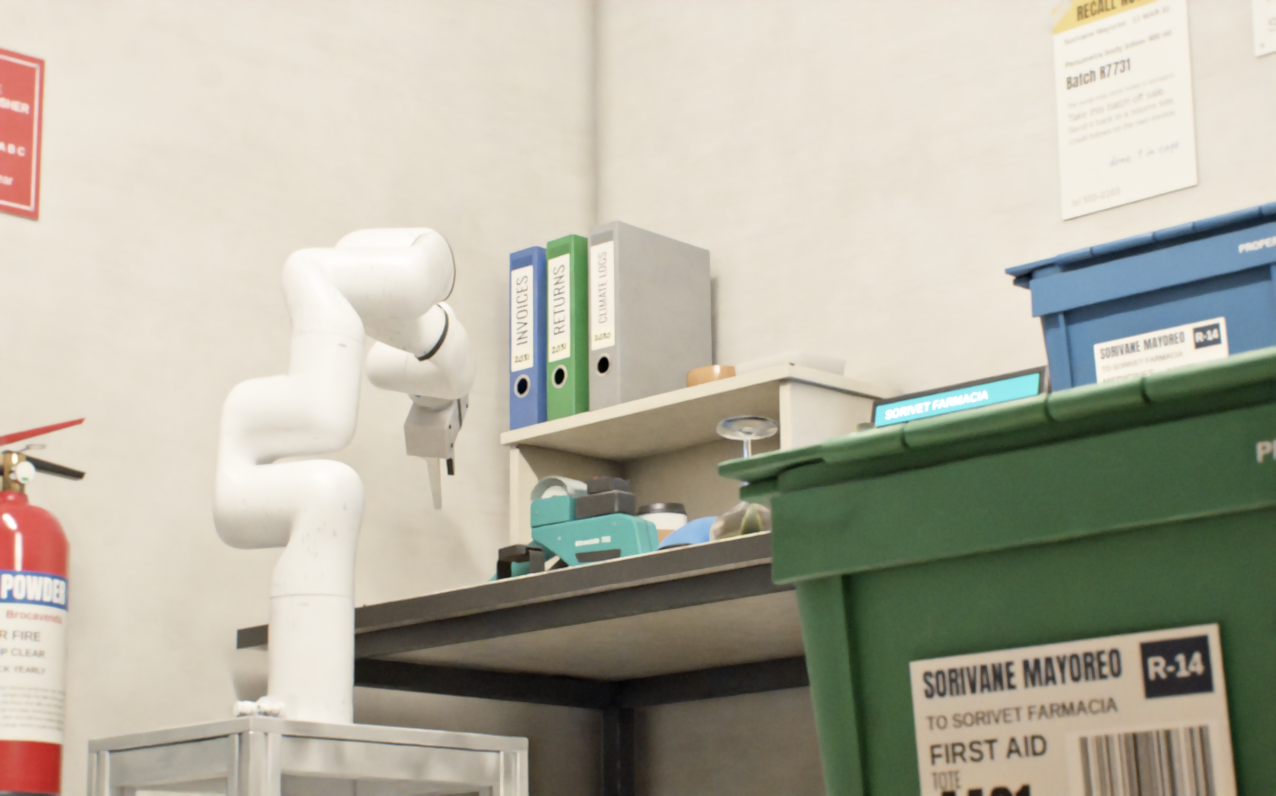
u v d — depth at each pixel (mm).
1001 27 3563
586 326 3768
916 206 3629
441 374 3392
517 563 3250
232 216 3604
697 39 3999
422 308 3074
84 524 3357
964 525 1077
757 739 3704
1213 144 3285
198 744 2725
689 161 3973
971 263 3543
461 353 3360
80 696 3312
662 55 4051
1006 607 1069
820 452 1139
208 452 3512
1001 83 3549
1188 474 1003
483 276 3918
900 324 3620
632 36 4108
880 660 1114
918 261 3612
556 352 3767
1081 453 1040
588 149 4120
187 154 3567
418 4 3914
